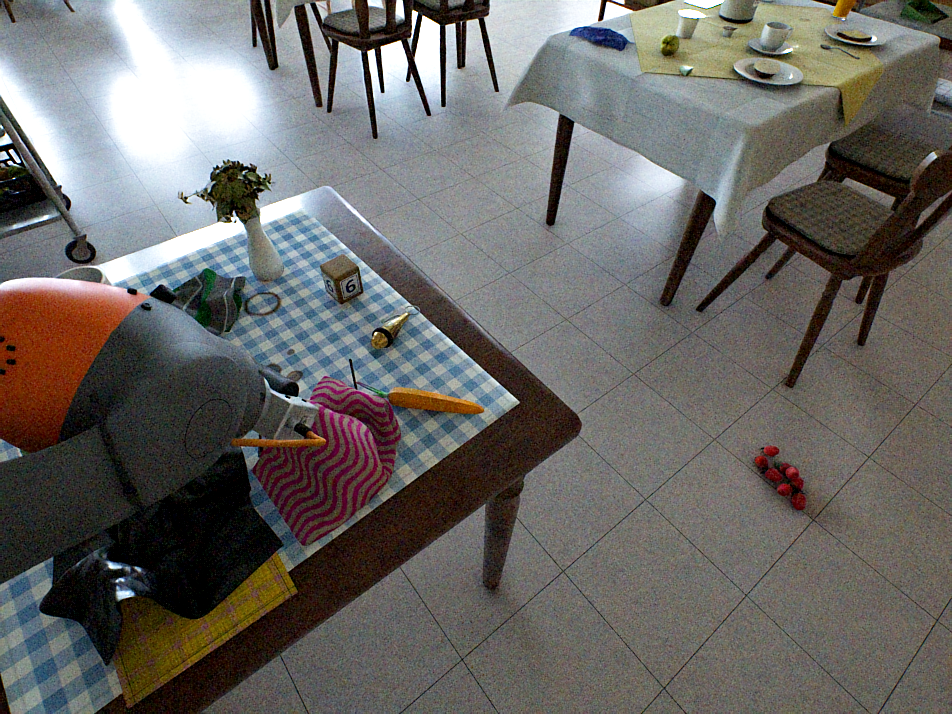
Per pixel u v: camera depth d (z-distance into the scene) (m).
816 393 1.775
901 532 1.462
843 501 1.518
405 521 0.667
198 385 0.348
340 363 0.834
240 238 1.035
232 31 3.818
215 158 2.662
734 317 2.005
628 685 1.204
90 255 2.097
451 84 3.319
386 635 1.259
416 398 0.760
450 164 2.684
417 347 0.860
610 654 1.245
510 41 3.833
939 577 1.383
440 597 1.318
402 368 0.830
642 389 1.766
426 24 4.020
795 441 1.648
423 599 1.314
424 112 3.056
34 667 0.553
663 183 2.619
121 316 0.346
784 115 1.468
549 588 1.339
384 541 0.650
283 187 2.506
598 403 1.724
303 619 0.590
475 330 0.889
